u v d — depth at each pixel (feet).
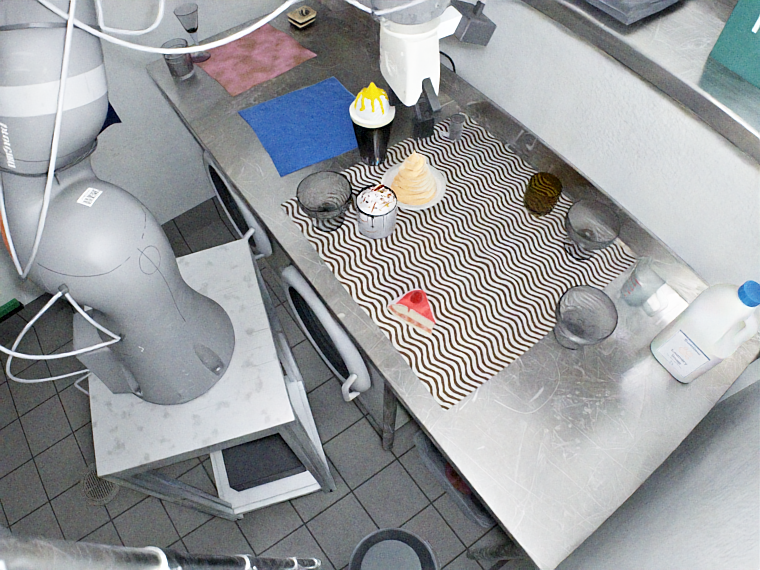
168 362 2.652
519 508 2.733
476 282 3.470
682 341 2.864
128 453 2.765
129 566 1.154
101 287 1.901
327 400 6.141
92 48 1.538
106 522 5.369
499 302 3.391
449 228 3.696
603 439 2.917
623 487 2.769
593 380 3.108
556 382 3.106
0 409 6.027
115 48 4.639
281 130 4.235
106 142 5.390
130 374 2.810
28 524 5.307
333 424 5.992
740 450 2.384
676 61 1.813
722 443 2.756
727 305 2.544
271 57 4.790
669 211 3.275
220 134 4.242
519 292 3.418
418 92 2.032
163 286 2.162
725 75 1.784
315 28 5.061
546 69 3.508
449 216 3.755
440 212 3.772
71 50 1.454
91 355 2.592
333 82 4.556
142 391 2.834
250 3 5.197
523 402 3.046
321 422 6.004
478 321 3.321
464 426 2.978
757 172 2.548
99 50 1.586
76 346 2.570
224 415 2.886
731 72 1.798
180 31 4.952
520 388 3.091
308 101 4.426
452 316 3.341
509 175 3.965
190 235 7.404
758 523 1.554
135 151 5.740
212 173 5.900
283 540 5.326
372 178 3.949
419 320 3.176
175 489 3.580
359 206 3.456
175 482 3.634
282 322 6.672
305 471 5.234
